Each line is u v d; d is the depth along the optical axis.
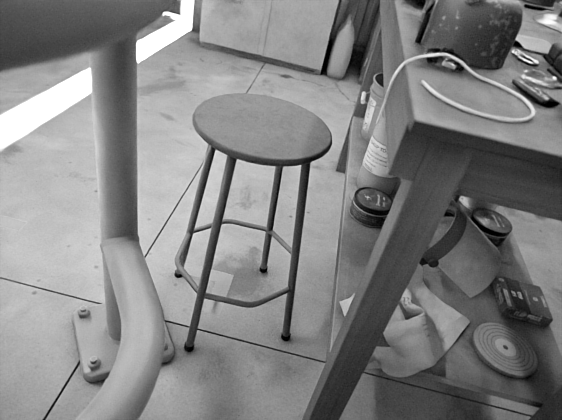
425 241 0.733
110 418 0.715
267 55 3.184
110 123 0.854
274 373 1.292
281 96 2.833
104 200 0.964
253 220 1.817
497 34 0.798
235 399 1.209
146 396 0.778
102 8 0.344
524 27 1.222
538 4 1.610
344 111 2.832
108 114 0.843
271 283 1.565
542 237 2.114
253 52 3.188
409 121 0.608
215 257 1.614
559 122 0.676
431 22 0.859
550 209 0.680
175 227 1.699
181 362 1.265
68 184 1.780
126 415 0.733
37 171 1.808
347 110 2.852
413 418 1.262
